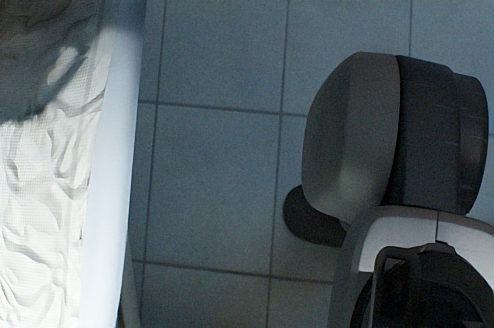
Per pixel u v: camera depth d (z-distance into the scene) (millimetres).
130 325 1213
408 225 493
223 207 1279
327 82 633
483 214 1237
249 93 1294
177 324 1266
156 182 1294
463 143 560
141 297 1276
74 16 385
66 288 371
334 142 588
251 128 1288
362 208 597
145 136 1304
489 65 1261
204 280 1270
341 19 1292
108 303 376
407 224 494
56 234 375
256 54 1300
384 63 577
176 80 1308
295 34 1297
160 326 1269
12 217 378
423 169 540
